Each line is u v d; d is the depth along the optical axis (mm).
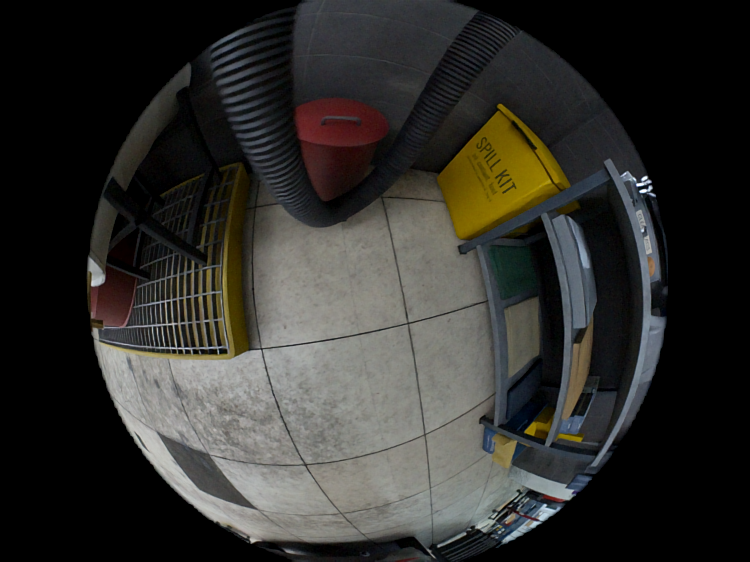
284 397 552
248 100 73
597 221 415
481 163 631
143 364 267
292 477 441
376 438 611
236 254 546
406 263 796
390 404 662
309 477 468
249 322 570
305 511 354
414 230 842
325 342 643
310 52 181
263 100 83
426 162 877
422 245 839
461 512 552
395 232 810
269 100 88
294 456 487
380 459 588
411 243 823
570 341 354
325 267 694
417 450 643
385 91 412
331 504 428
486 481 697
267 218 654
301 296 648
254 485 337
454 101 219
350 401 622
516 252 831
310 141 323
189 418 340
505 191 564
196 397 401
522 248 871
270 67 50
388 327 723
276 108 103
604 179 140
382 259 767
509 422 695
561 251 403
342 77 323
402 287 770
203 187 361
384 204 822
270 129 124
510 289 725
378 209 808
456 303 838
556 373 724
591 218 432
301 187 268
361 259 741
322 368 620
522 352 738
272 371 561
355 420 609
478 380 807
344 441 572
